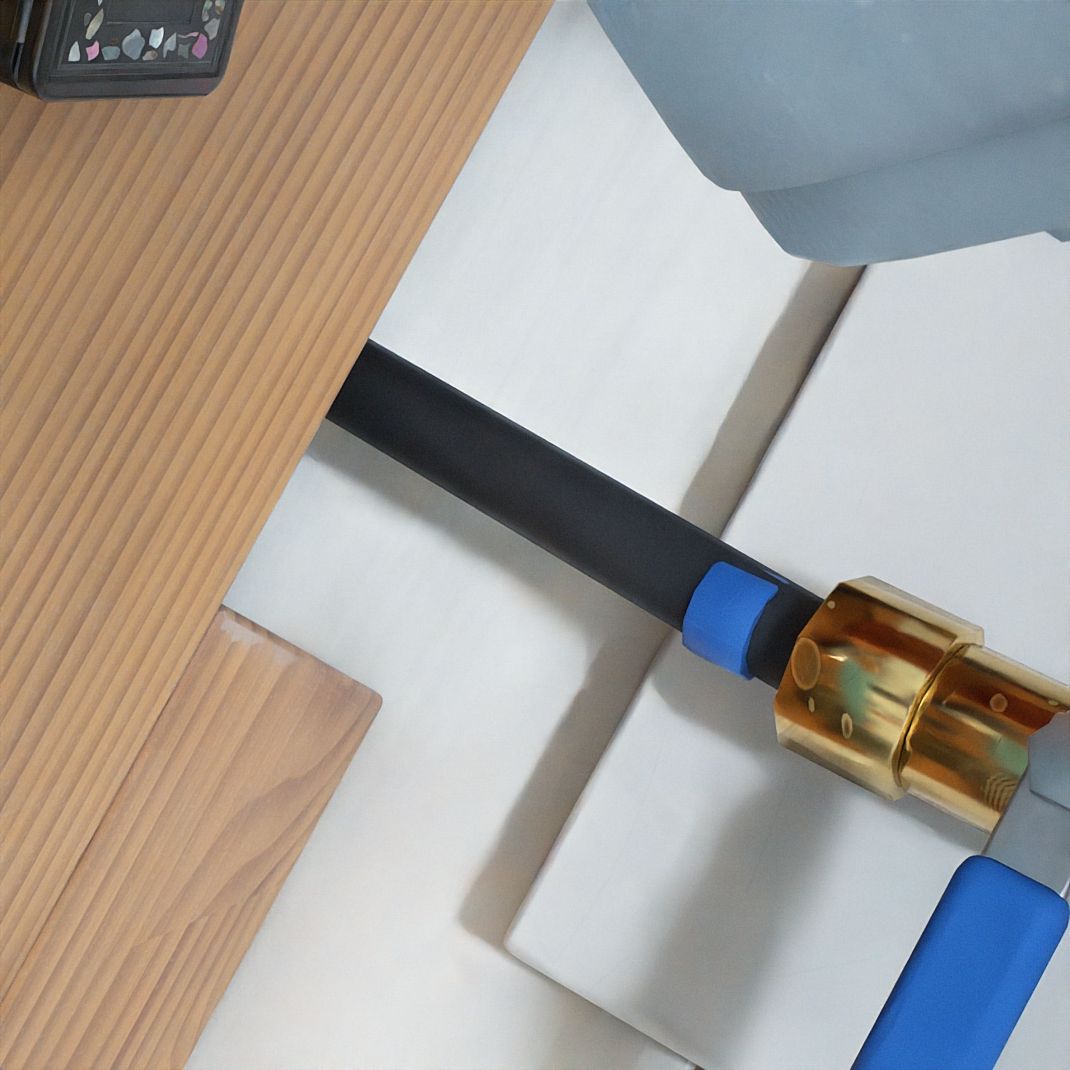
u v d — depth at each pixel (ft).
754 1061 1.582
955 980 1.345
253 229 1.470
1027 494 1.614
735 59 0.245
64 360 1.385
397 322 1.904
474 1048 1.726
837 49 0.235
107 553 1.483
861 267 1.773
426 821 1.785
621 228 1.853
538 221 1.881
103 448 1.442
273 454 1.574
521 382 1.850
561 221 1.874
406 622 1.833
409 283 1.909
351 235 1.548
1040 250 1.655
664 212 1.843
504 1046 1.718
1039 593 1.594
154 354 1.444
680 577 1.550
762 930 1.603
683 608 1.550
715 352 1.798
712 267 1.817
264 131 1.442
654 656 1.753
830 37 0.235
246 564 1.897
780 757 1.629
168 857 1.664
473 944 1.747
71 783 1.545
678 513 1.775
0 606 1.425
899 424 1.659
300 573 1.878
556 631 1.787
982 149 0.234
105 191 1.357
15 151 1.292
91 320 1.390
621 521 1.577
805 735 1.494
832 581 1.648
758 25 0.240
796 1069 1.571
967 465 1.634
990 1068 1.338
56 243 1.343
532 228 1.882
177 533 1.529
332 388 1.596
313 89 1.462
